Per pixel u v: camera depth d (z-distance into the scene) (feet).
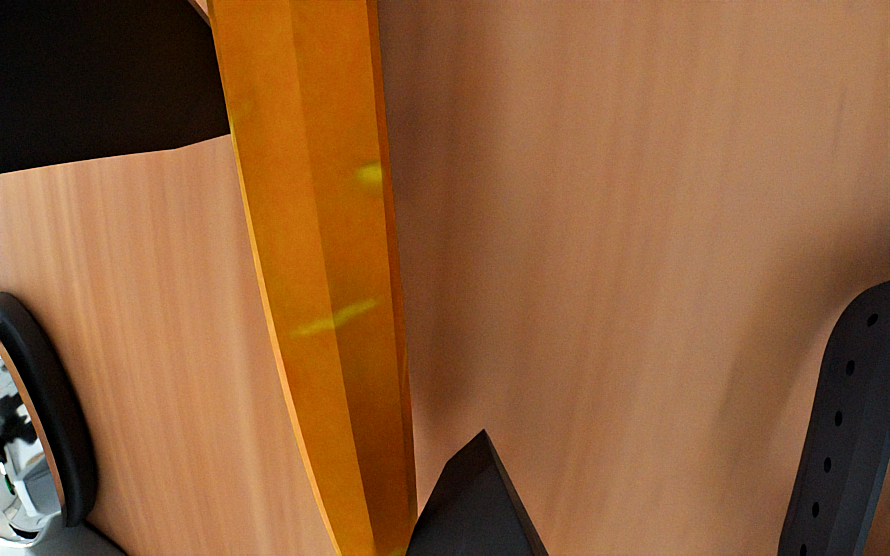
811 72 0.201
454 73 0.256
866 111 0.196
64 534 0.521
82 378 0.450
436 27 0.252
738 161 0.226
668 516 0.294
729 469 0.273
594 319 0.273
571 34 0.234
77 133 0.181
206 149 0.315
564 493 0.311
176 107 0.223
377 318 0.221
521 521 0.183
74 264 0.401
